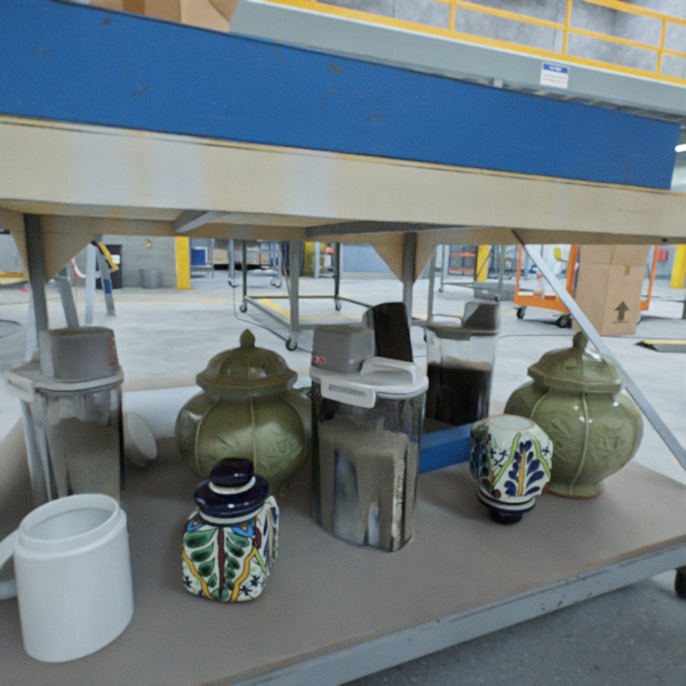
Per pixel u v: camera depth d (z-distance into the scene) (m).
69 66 0.304
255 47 0.344
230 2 1.051
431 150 0.415
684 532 0.684
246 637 0.478
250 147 0.349
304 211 0.374
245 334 0.703
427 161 0.415
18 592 0.442
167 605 0.518
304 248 9.829
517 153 0.450
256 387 0.656
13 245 5.415
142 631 0.482
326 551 0.619
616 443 0.705
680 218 0.540
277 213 0.366
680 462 0.834
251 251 6.465
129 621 0.492
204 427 0.644
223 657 0.454
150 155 0.326
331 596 0.538
